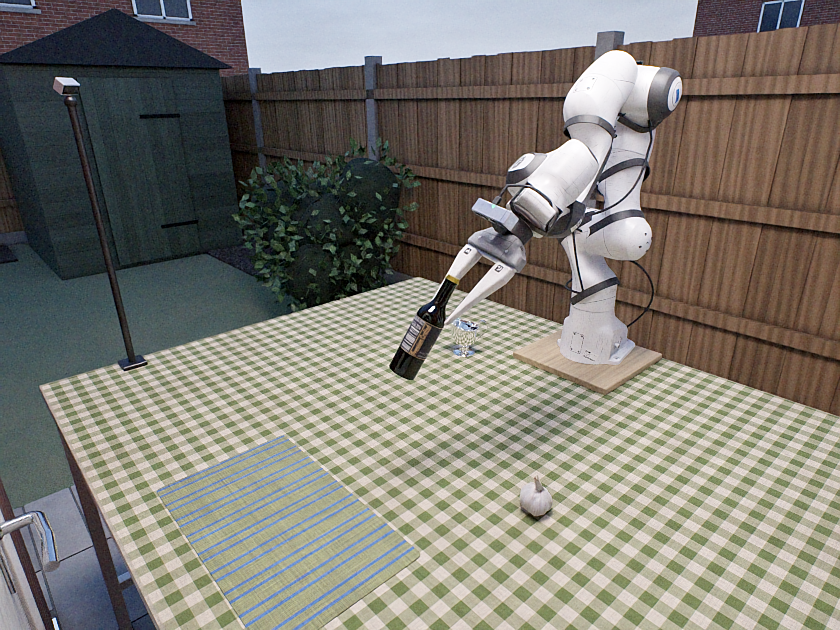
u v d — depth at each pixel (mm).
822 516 932
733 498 974
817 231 2394
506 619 756
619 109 1124
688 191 2759
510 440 1145
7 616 645
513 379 1390
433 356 1519
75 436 1183
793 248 2477
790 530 903
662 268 2964
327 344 1603
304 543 887
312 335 1665
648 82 1169
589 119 1091
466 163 3826
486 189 3750
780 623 746
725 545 874
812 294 2474
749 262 2628
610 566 838
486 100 3554
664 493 988
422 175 4136
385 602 784
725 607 770
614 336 1423
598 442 1135
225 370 1459
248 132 6146
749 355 2745
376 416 1238
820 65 2246
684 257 2854
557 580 815
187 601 791
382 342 1611
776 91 2345
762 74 2400
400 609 773
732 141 2553
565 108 1138
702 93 2559
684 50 2601
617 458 1084
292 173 3917
